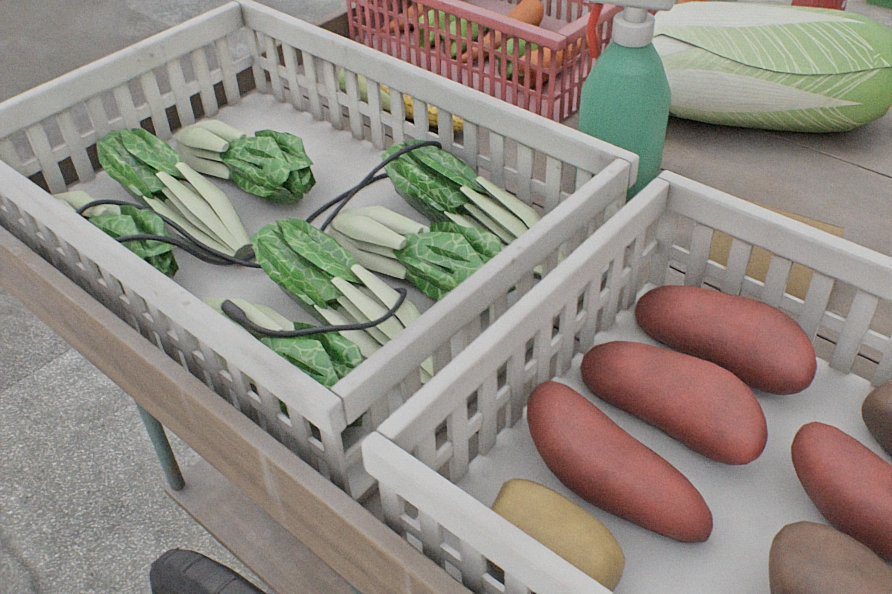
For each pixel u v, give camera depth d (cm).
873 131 100.3
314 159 98.0
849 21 92.7
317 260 75.9
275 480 62.0
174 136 102.6
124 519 152.2
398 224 80.8
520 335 62.2
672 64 94.4
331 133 101.9
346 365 67.0
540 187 84.7
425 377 71.4
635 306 78.7
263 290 82.1
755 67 92.4
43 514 153.5
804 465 60.0
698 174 95.3
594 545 55.6
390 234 79.3
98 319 71.5
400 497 56.4
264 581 115.6
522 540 48.3
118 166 88.3
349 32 121.5
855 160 96.2
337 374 65.7
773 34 92.2
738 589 58.3
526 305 62.2
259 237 78.8
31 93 87.3
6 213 84.6
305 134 101.9
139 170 88.9
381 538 55.6
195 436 69.8
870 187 92.5
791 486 64.1
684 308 71.7
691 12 95.2
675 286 73.7
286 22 97.5
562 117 103.7
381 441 53.7
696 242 74.7
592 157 77.6
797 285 79.3
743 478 64.8
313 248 77.2
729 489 64.1
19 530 151.3
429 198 84.7
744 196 92.1
